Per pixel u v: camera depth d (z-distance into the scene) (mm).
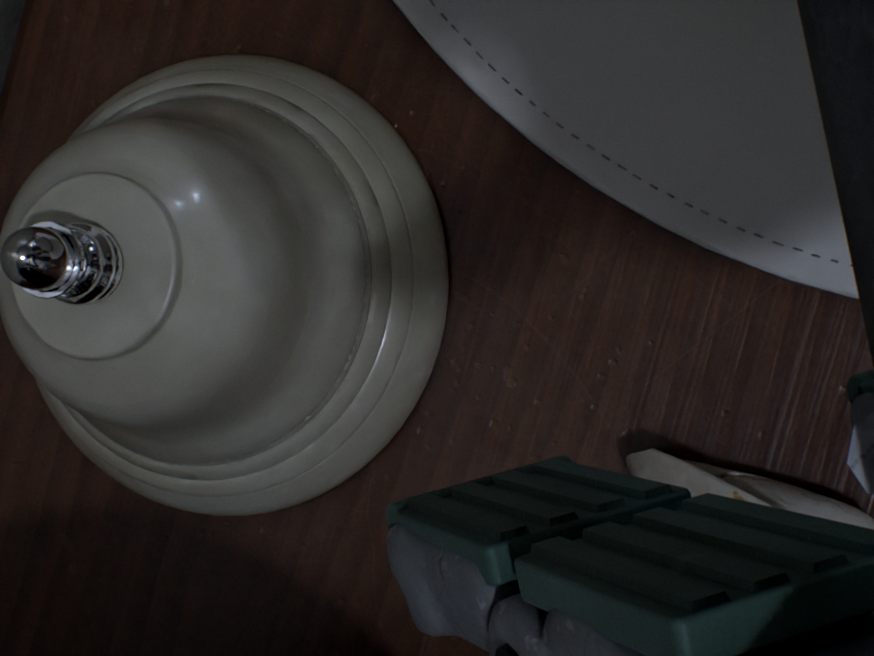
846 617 118
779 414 386
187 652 424
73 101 436
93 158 359
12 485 438
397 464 410
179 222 351
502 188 405
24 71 440
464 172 408
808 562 118
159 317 348
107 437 409
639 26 393
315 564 415
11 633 437
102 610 431
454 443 407
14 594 437
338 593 414
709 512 142
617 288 397
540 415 401
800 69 383
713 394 390
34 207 356
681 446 392
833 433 383
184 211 352
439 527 161
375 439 404
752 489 370
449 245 408
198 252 351
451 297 408
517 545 149
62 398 370
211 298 352
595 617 127
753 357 388
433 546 162
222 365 360
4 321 369
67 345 353
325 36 418
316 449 400
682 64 390
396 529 171
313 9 419
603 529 142
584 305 399
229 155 366
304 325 377
